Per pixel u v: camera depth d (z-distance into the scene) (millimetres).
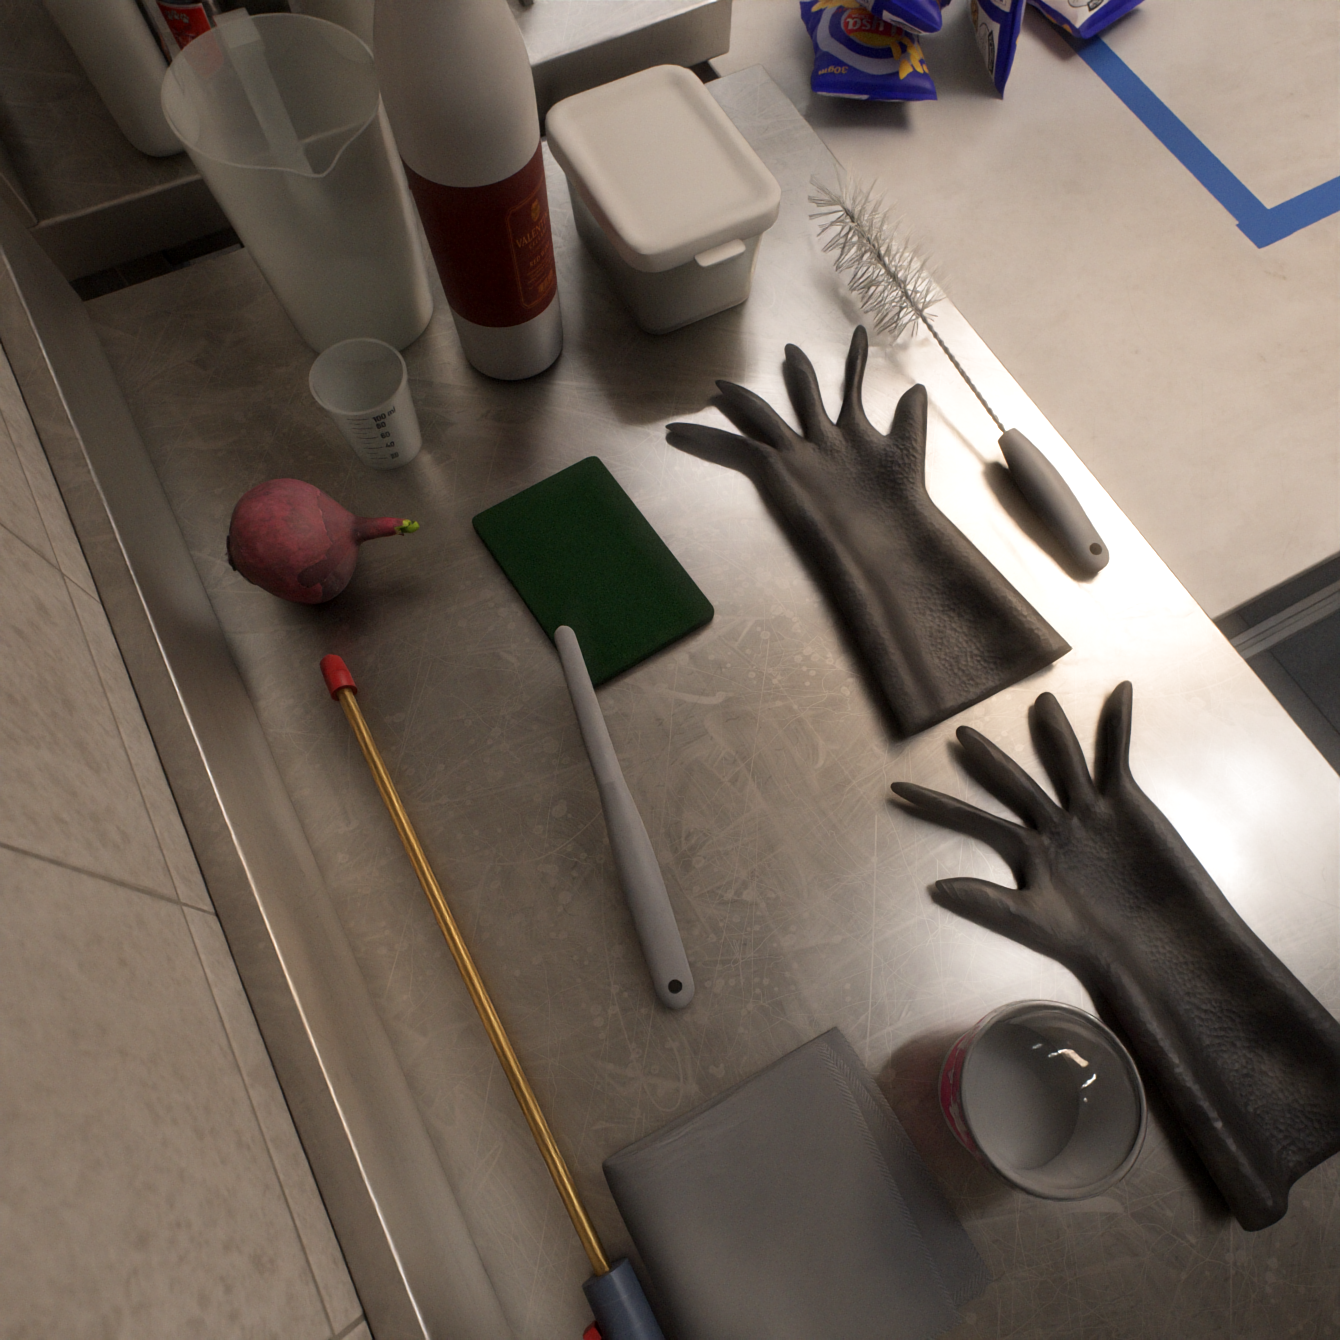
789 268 601
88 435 439
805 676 500
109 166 591
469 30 384
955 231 766
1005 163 794
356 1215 316
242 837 368
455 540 526
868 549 524
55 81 615
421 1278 322
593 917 454
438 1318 319
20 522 357
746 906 457
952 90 823
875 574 515
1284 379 718
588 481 532
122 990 261
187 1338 216
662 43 666
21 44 626
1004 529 535
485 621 508
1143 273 754
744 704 494
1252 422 704
